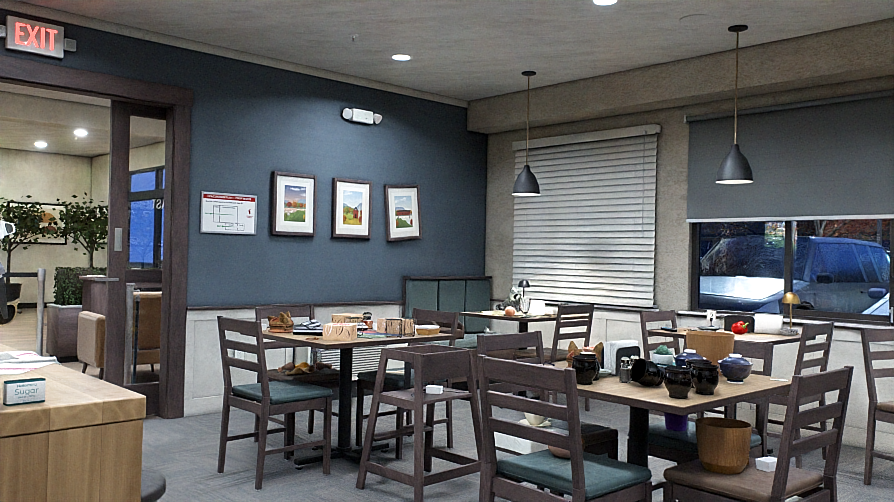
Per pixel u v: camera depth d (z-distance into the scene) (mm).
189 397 5634
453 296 7274
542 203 7160
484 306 7562
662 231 6282
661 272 6280
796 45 5234
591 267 6727
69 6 4939
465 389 6917
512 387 3526
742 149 5788
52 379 1693
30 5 4902
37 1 4860
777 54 5326
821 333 4664
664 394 2651
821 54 5114
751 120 5746
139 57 5381
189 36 5539
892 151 5051
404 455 4649
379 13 4902
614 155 6583
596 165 6711
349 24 5151
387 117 6882
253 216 5978
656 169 6289
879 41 4862
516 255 7389
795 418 2423
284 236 6174
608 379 2952
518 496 2658
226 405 4203
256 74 5994
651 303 6283
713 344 3092
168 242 5553
